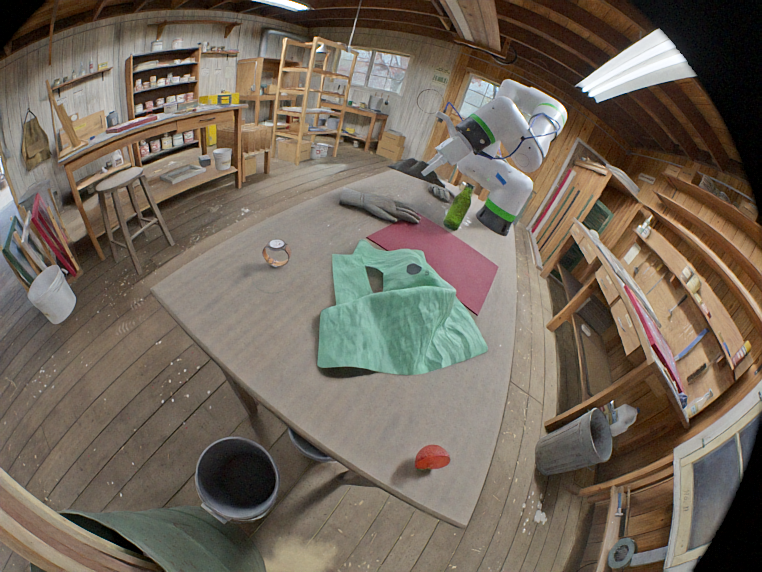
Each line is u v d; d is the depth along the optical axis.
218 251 0.435
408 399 0.323
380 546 0.702
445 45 2.097
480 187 3.601
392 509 0.809
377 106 3.254
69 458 0.555
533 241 2.966
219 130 1.922
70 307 0.974
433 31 1.934
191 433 0.848
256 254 0.446
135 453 0.716
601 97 0.726
